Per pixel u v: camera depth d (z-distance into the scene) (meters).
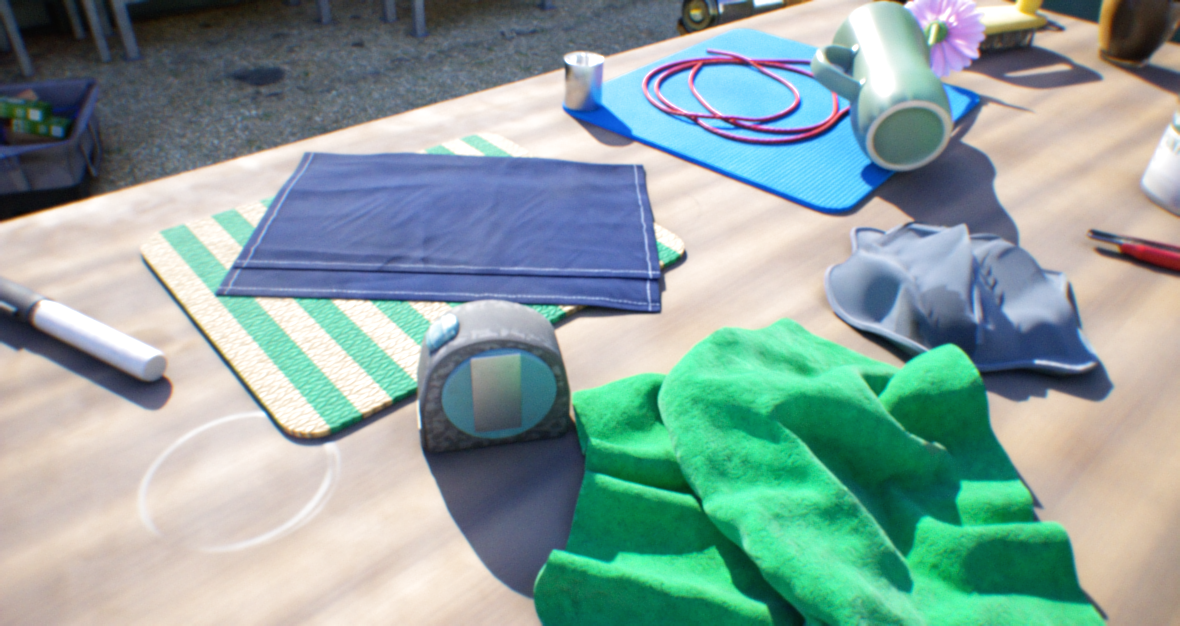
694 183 0.634
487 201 0.583
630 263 0.526
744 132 0.706
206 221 0.547
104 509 0.358
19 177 2.084
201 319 0.462
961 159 0.693
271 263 0.507
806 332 0.477
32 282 0.489
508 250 0.532
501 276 0.509
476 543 0.353
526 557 0.349
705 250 0.556
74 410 0.406
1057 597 0.342
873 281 0.490
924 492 0.384
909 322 0.469
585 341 0.470
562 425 0.400
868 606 0.304
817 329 0.490
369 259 0.516
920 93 0.608
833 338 0.483
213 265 0.506
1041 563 0.345
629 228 0.562
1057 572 0.345
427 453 0.394
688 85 0.788
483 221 0.560
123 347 0.421
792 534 0.327
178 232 0.534
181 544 0.346
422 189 0.592
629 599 0.319
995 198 0.638
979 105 0.794
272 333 0.455
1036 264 0.494
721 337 0.419
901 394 0.404
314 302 0.480
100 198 0.572
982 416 0.406
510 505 0.371
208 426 0.401
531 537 0.357
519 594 0.334
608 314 0.492
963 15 0.822
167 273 0.497
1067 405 0.445
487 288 0.498
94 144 2.404
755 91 0.784
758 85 0.797
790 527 0.330
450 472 0.385
